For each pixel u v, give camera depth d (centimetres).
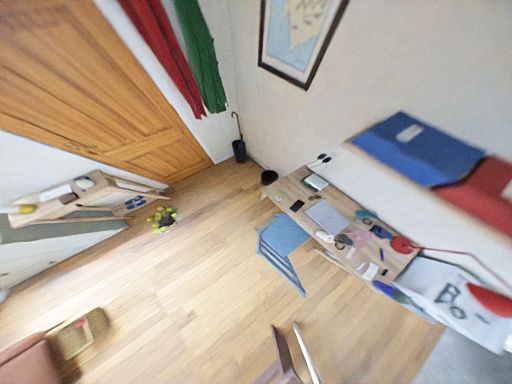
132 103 74.1
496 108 32.4
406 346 116.3
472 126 36.9
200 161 165.5
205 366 108.0
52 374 93.8
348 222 87.1
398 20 33.2
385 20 34.5
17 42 43.2
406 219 76.8
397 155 37.7
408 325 122.2
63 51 48.8
